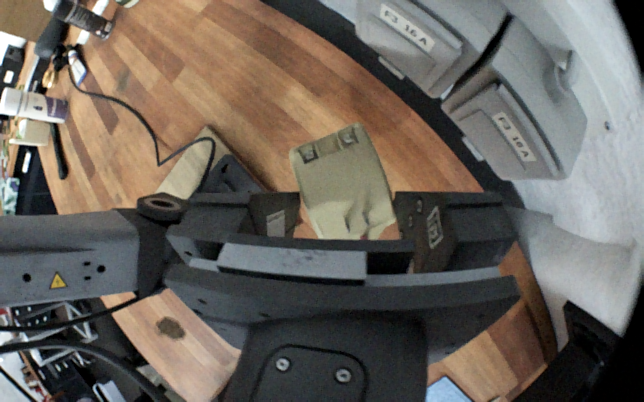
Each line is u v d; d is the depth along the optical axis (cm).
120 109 40.9
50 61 56.8
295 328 5.1
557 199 15.2
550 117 5.8
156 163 37.5
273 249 6.4
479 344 21.1
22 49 75.8
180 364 37.3
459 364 21.9
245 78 32.6
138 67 39.7
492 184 35.9
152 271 17.8
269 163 31.6
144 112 38.6
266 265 6.0
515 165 9.5
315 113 29.7
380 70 46.6
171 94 36.7
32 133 47.2
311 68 29.8
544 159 6.5
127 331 42.0
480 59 9.6
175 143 36.3
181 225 8.0
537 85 6.0
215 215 8.6
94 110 44.2
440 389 22.1
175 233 7.7
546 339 14.7
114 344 167.5
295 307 5.0
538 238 19.4
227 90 33.5
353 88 28.2
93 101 44.5
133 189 39.4
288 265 5.9
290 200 14.6
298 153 16.3
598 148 5.2
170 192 35.1
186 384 37.2
